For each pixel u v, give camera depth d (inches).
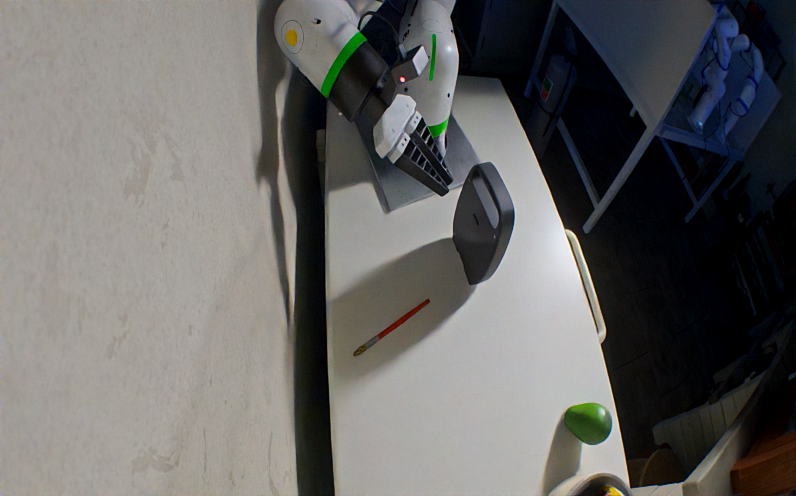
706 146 43.62
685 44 30.74
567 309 22.82
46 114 2.73
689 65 30.94
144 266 5.92
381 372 20.35
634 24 41.88
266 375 15.16
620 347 56.11
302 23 15.37
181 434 6.64
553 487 16.85
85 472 3.06
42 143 2.71
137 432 4.84
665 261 67.38
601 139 88.08
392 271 23.70
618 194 77.08
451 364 20.76
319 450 28.94
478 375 20.45
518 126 32.43
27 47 2.04
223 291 10.76
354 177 27.60
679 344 55.96
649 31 38.45
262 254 16.31
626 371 53.57
